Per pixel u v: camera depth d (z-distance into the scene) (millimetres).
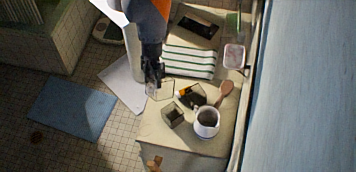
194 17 1870
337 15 277
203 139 1560
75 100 2597
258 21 1346
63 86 2662
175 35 1892
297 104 382
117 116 2543
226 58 1309
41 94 2626
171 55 1797
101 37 2858
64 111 2550
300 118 353
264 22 1124
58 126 2486
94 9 2909
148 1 1125
